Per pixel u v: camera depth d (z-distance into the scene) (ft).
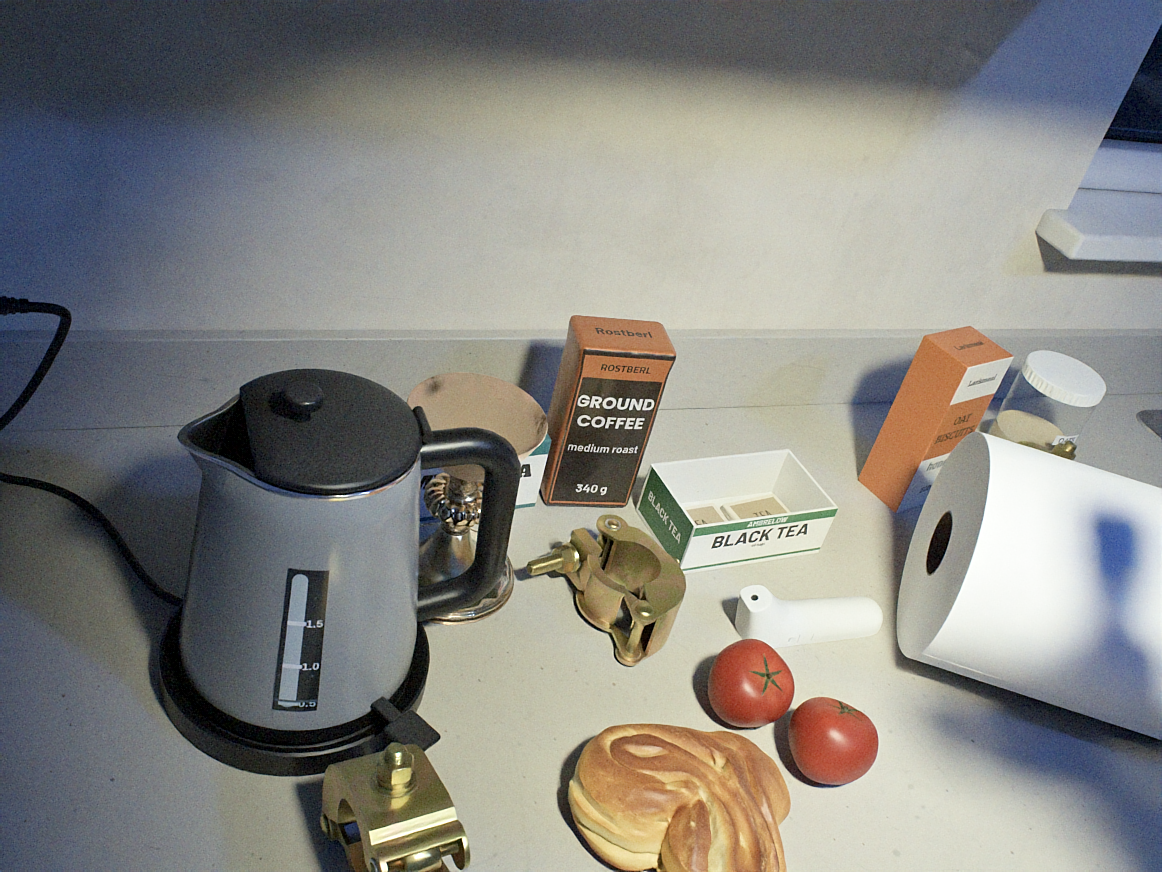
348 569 2.164
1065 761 2.909
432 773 2.143
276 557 2.117
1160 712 2.764
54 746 2.307
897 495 3.607
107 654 2.518
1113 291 4.336
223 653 2.265
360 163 2.956
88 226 2.811
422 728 2.381
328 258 3.095
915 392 3.474
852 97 3.363
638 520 3.312
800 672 2.956
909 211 3.721
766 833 2.368
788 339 3.810
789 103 3.299
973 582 2.703
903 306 3.989
